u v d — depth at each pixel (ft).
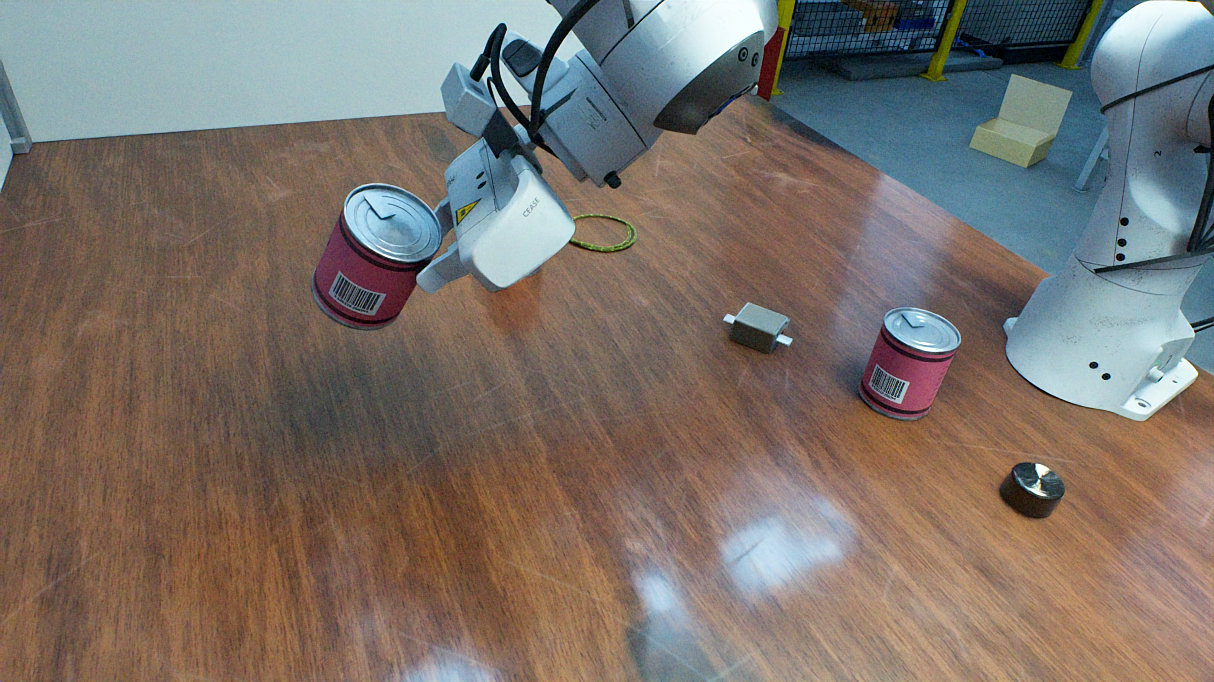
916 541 2.164
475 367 2.618
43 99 3.620
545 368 2.646
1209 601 2.082
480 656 1.776
